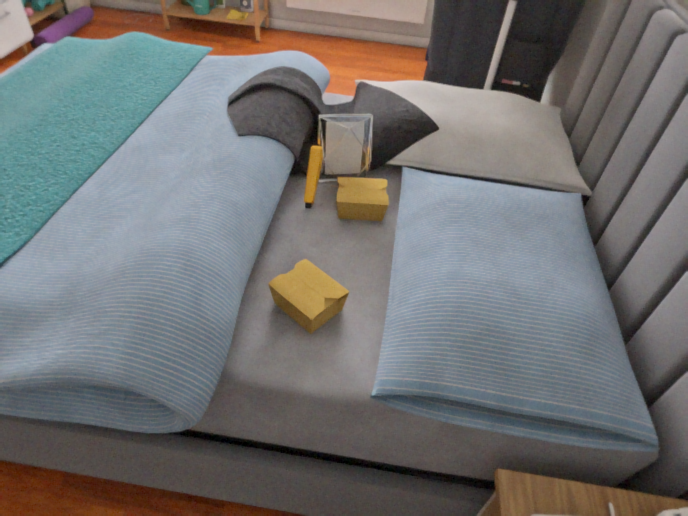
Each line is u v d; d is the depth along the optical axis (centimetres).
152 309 80.8
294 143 127.7
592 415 84.9
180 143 132.3
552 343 88.6
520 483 85.1
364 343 99.2
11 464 133.9
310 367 93.8
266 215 107.6
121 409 86.7
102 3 378.8
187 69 164.2
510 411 86.0
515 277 97.0
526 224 109.3
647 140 112.7
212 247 90.6
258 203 105.7
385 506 114.1
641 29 124.1
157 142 132.9
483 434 91.1
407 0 338.4
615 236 120.7
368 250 119.4
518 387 86.2
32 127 131.7
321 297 98.2
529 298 93.3
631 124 121.2
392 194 136.3
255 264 113.3
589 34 181.1
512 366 87.3
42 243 102.6
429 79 198.2
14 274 95.3
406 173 133.6
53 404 87.8
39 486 130.4
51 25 323.6
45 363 79.2
